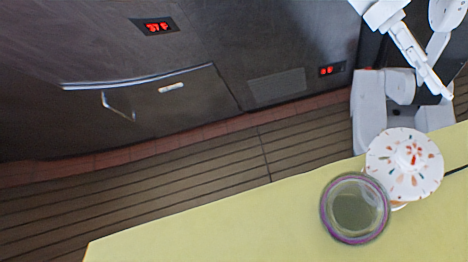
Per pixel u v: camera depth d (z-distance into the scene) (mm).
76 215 1385
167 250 465
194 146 1556
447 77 866
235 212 498
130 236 474
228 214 496
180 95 1226
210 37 1015
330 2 1064
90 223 1368
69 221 1375
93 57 966
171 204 1410
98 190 1434
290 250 473
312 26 1147
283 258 467
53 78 1024
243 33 1055
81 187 1441
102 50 947
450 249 482
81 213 1388
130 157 1514
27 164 1493
